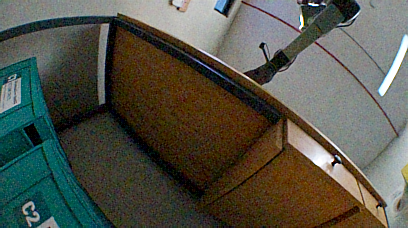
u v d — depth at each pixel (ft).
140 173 2.387
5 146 0.337
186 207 2.226
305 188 0.936
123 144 2.681
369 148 4.495
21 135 0.498
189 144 2.101
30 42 0.914
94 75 2.492
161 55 1.770
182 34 4.196
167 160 2.599
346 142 5.354
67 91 2.049
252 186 1.216
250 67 7.004
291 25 4.995
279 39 5.762
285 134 1.018
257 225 1.418
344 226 0.767
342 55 4.376
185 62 1.477
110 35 2.050
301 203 0.998
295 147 0.869
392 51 2.462
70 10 1.258
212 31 5.565
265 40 6.117
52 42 1.293
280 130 1.095
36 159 0.453
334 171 0.840
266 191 1.155
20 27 0.559
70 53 1.725
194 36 4.798
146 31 1.689
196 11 3.922
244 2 5.567
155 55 1.822
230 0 5.314
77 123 2.430
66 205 0.414
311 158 0.843
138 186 2.176
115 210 1.659
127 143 2.745
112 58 2.413
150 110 2.291
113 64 2.463
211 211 1.764
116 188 1.952
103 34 2.118
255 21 5.974
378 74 3.421
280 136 1.017
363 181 0.909
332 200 0.815
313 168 0.832
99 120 2.803
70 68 1.881
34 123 0.600
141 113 2.469
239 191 1.326
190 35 4.569
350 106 4.827
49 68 1.467
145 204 1.978
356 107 4.633
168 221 1.900
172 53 1.517
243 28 6.402
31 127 0.806
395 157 2.675
